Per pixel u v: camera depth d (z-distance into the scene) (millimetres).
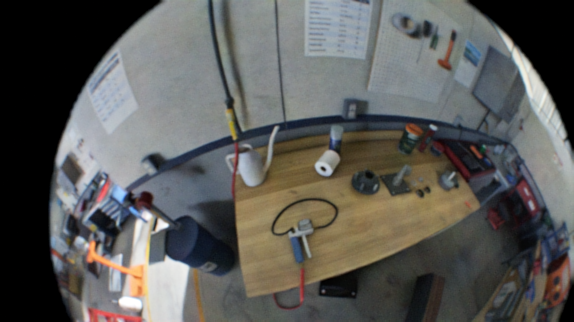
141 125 388
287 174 839
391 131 965
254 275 599
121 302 741
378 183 766
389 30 329
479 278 1347
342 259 640
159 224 1633
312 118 788
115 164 413
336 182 820
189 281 1343
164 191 806
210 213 1209
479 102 715
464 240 1616
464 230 1687
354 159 907
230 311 1253
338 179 830
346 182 822
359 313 1290
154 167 595
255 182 781
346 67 546
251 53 389
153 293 1195
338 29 353
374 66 529
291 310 1300
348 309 1310
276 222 710
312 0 202
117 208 1081
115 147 346
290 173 843
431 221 728
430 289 1128
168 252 853
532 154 906
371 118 869
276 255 642
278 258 636
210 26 187
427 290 1136
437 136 1128
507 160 1317
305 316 1278
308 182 816
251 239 669
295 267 621
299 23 310
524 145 1073
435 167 931
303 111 734
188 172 790
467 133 1134
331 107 750
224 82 439
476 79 493
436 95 694
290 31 340
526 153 1090
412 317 1133
